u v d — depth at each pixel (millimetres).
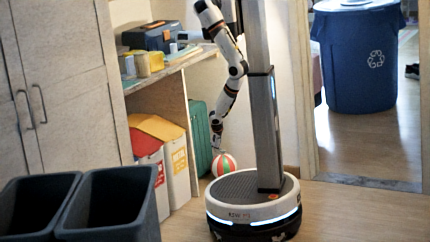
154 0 4509
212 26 3164
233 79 3219
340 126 5211
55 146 2880
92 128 3072
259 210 3452
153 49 4128
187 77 4571
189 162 4207
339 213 3832
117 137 3218
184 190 4168
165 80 4098
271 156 3513
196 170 4220
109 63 3133
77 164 3003
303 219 3813
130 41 4140
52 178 2502
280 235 3552
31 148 2756
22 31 2675
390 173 4272
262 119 3460
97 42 3064
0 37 2586
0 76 2605
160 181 3935
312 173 4326
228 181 3791
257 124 3477
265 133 3481
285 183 3678
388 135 4910
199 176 4469
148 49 3933
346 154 4657
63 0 2865
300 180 4330
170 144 3986
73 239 2050
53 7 2819
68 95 2917
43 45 2785
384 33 5228
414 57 6937
